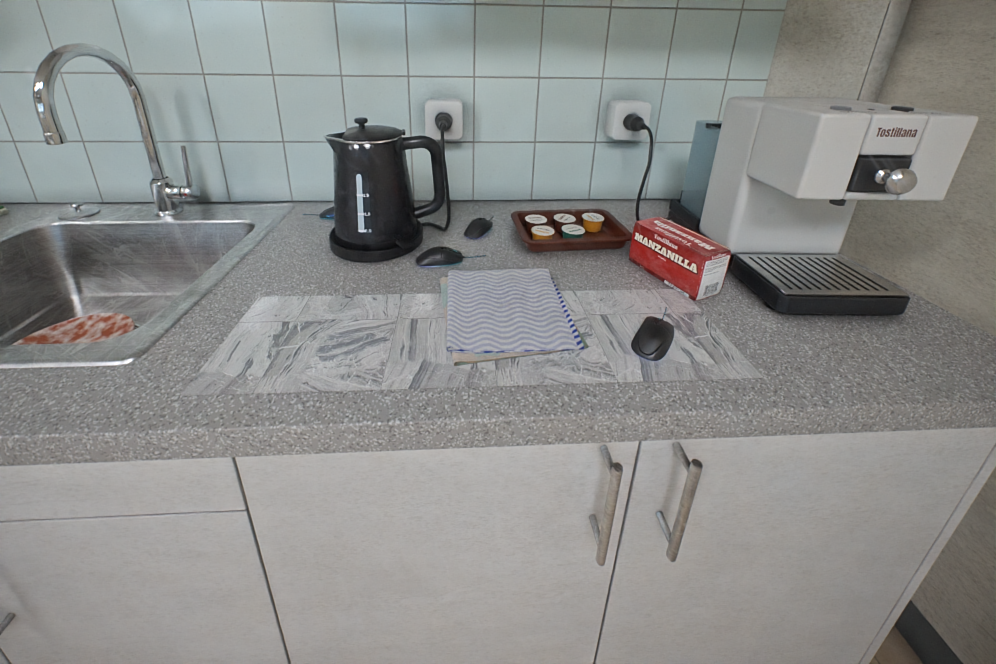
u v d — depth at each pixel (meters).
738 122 0.641
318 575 0.534
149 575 0.516
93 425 0.390
